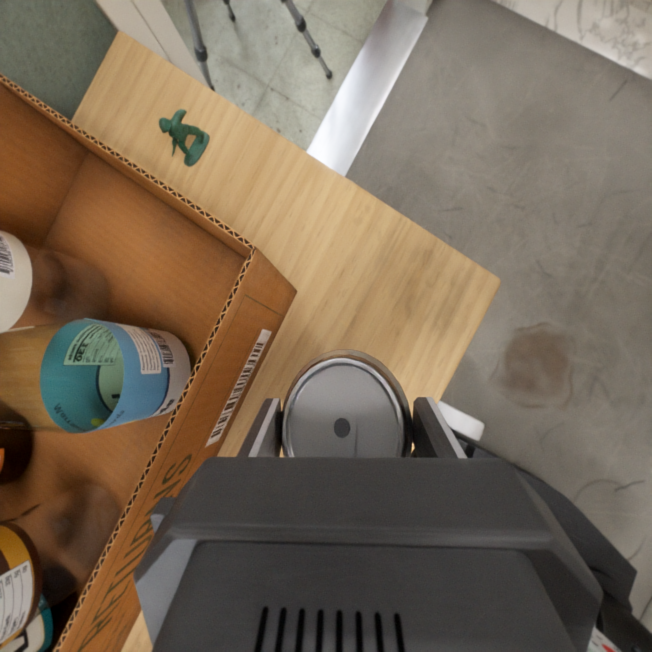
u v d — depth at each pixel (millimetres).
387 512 80
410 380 294
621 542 1029
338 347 305
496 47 1203
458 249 1169
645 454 1037
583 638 79
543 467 1077
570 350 1091
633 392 1055
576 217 1119
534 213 1140
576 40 1162
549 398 1090
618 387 1062
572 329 1095
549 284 1116
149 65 359
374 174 1236
